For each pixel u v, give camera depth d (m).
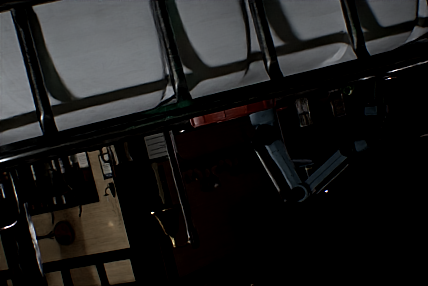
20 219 6.782
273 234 9.384
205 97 1.527
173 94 1.623
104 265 11.978
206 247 8.473
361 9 1.655
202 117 2.008
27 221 6.831
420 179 9.463
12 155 1.437
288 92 1.559
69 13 1.505
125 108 1.606
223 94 1.535
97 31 1.516
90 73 1.522
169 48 1.521
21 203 6.817
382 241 9.780
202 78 1.609
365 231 9.884
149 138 4.161
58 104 1.528
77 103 1.542
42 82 1.466
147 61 1.549
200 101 1.524
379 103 3.447
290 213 9.714
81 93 1.532
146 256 7.829
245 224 9.031
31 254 6.801
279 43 1.645
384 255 9.669
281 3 1.622
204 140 8.772
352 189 9.896
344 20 1.667
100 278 12.032
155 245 7.904
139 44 1.538
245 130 9.354
